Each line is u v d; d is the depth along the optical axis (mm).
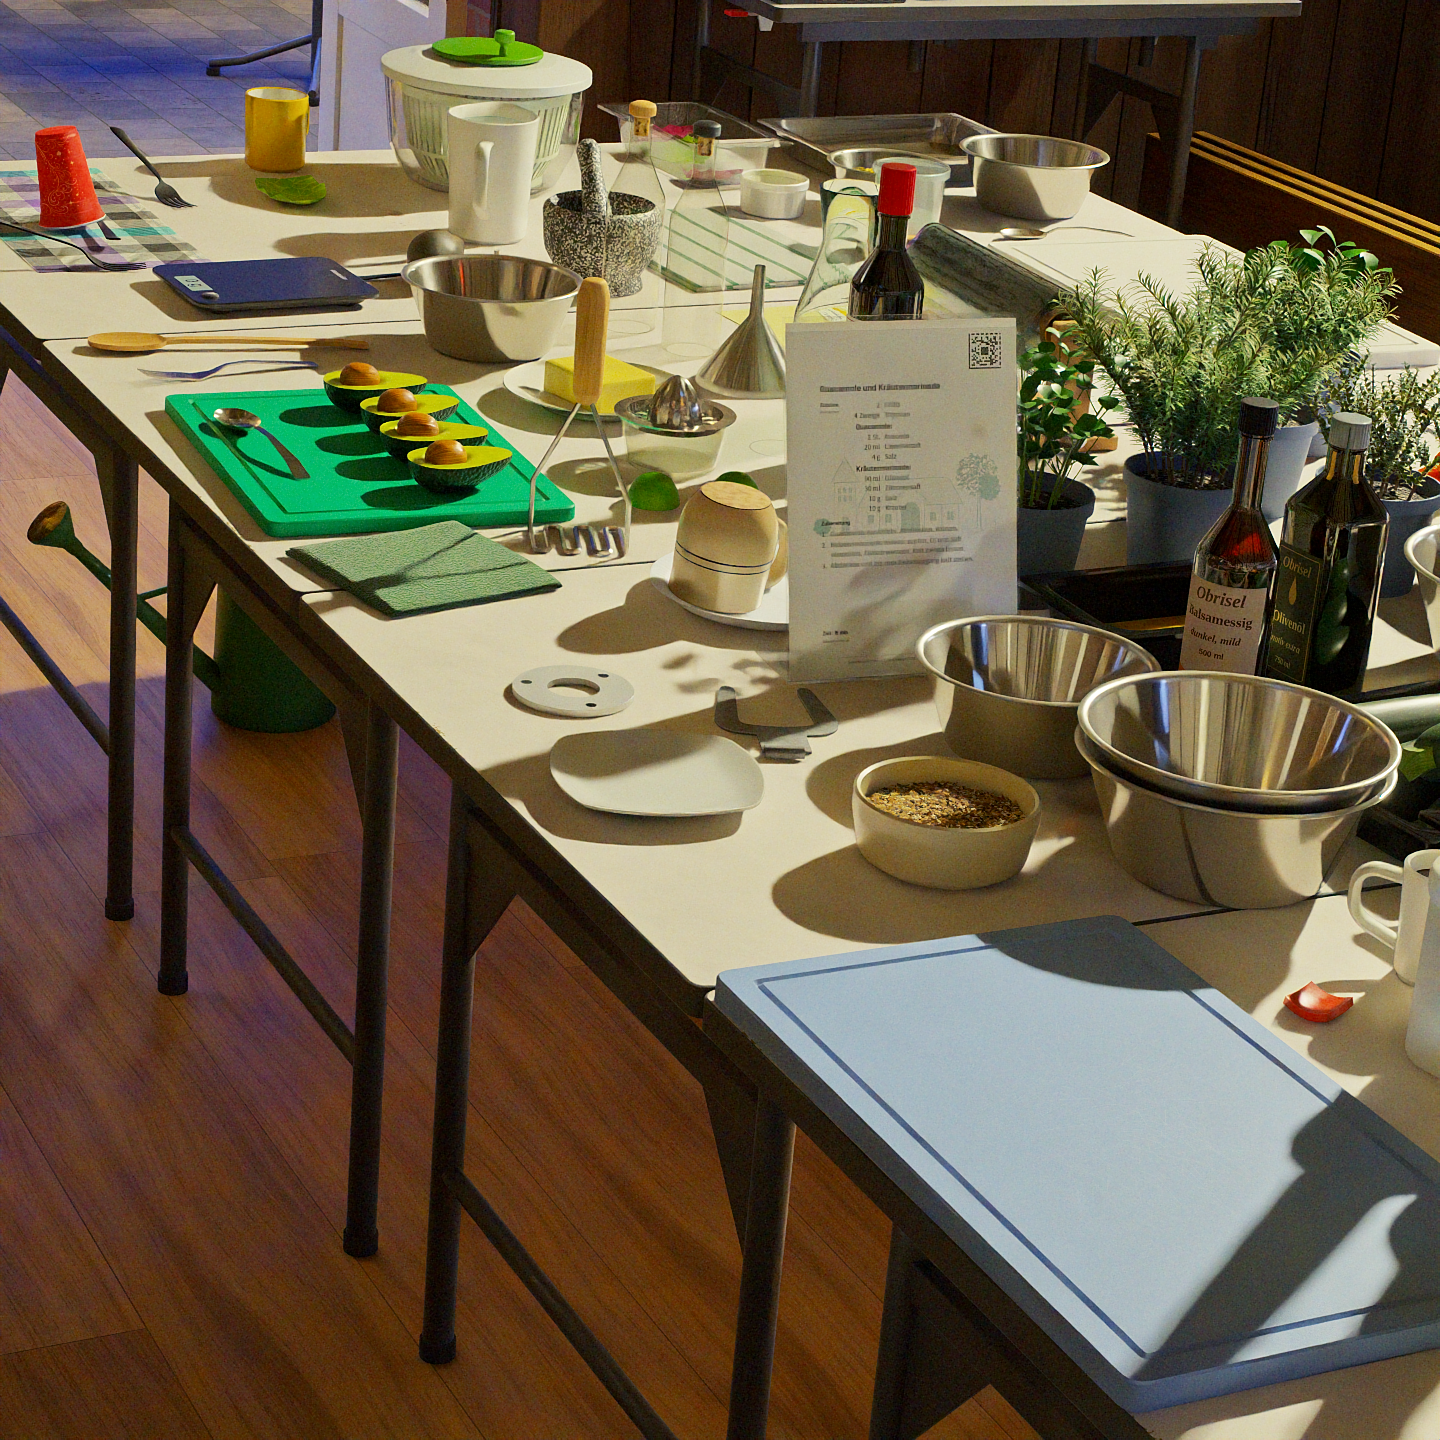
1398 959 2410
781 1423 3154
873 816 2484
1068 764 2693
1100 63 6827
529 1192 3509
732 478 3279
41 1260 3314
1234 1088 2196
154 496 5459
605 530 3172
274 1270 3331
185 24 9052
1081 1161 2090
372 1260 3362
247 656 4551
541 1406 3149
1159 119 6386
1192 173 6404
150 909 4057
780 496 3324
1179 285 4149
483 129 4083
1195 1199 2057
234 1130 3581
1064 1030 2254
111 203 4187
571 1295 3331
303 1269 3337
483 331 3638
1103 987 2319
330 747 4559
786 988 2279
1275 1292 1964
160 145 7732
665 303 3959
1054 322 3487
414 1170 3533
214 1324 3233
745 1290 2561
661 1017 2663
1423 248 5818
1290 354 3127
